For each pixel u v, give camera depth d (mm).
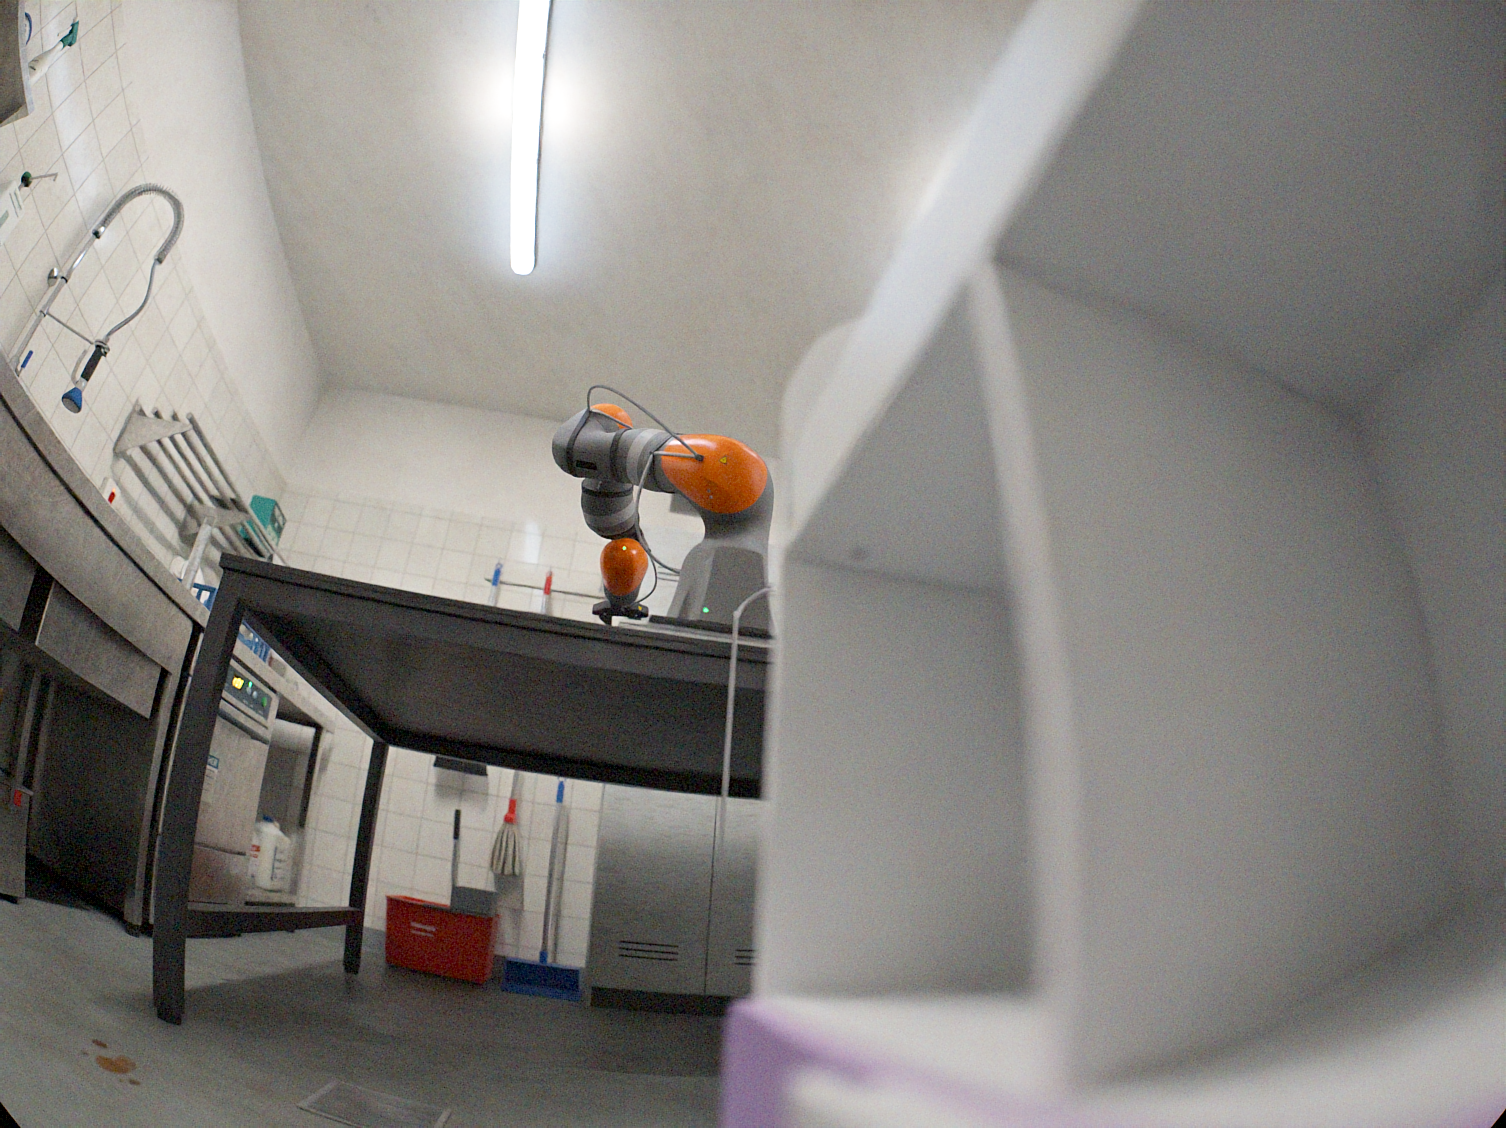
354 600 1095
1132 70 202
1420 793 222
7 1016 246
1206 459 269
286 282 2670
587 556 3297
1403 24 133
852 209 2419
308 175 2227
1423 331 271
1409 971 138
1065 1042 147
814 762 477
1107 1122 117
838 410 484
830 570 551
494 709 1675
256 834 2070
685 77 1987
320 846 2398
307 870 2333
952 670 537
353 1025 1134
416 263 2674
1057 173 249
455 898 2224
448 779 2682
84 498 943
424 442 3373
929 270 360
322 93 1917
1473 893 183
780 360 3147
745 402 3414
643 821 2395
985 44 1796
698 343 3078
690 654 1202
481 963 2117
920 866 459
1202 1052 149
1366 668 244
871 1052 243
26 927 595
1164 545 237
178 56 1334
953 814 482
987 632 561
